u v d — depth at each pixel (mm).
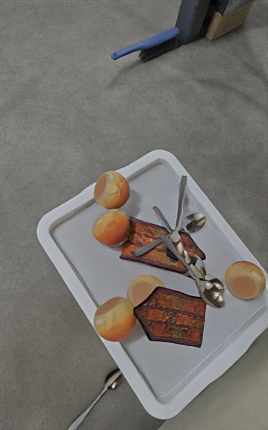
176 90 928
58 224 529
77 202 524
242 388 457
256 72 1002
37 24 935
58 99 856
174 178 591
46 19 947
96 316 425
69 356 647
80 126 837
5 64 869
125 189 484
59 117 837
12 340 641
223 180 847
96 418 617
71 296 687
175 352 491
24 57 887
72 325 668
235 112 933
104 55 933
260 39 1057
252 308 530
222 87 959
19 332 648
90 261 519
